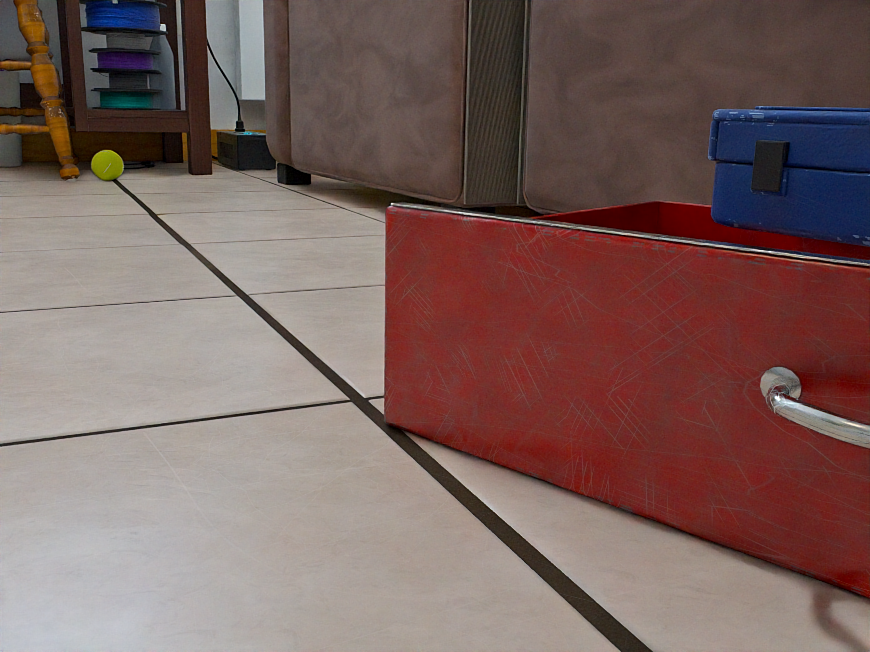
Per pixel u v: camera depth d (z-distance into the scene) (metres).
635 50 0.926
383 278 0.903
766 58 0.765
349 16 1.443
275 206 1.504
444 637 0.296
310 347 0.643
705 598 0.323
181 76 2.514
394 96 1.322
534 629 0.302
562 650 0.290
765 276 0.328
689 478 0.364
